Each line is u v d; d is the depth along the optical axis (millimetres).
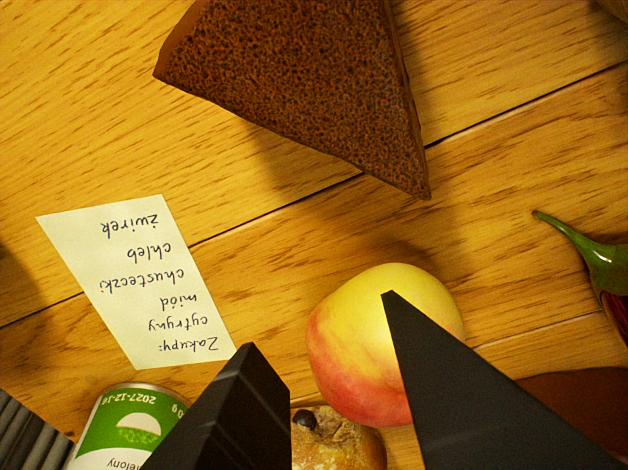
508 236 285
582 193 267
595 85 234
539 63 230
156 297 326
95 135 263
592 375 337
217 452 54
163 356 358
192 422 57
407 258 298
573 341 329
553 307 313
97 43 235
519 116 245
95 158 270
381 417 261
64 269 317
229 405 58
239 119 253
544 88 236
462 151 257
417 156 183
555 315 317
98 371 372
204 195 280
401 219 282
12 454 1056
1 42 237
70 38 235
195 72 170
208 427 55
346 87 169
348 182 271
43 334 352
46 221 295
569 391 332
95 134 262
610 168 258
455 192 271
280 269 307
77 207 289
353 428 368
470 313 320
